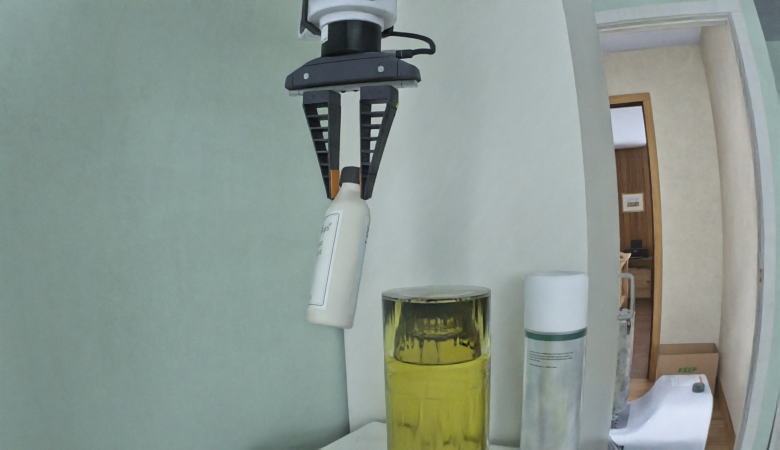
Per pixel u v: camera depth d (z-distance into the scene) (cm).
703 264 263.1
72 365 35.2
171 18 46.9
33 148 33.0
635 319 491.2
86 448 34.4
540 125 55.1
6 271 30.0
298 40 66.5
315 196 69.2
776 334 130.9
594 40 82.8
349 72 40.1
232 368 53.6
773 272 132.6
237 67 56.4
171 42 47.2
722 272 254.8
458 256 61.0
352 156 71.0
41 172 33.9
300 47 66.9
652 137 283.4
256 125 59.4
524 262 56.0
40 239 33.6
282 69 63.6
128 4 41.4
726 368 211.3
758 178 139.2
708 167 261.8
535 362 41.0
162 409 43.9
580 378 40.2
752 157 143.1
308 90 43.0
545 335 40.4
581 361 40.3
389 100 39.8
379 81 40.9
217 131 53.8
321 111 70.9
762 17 197.9
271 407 58.4
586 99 60.1
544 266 54.6
